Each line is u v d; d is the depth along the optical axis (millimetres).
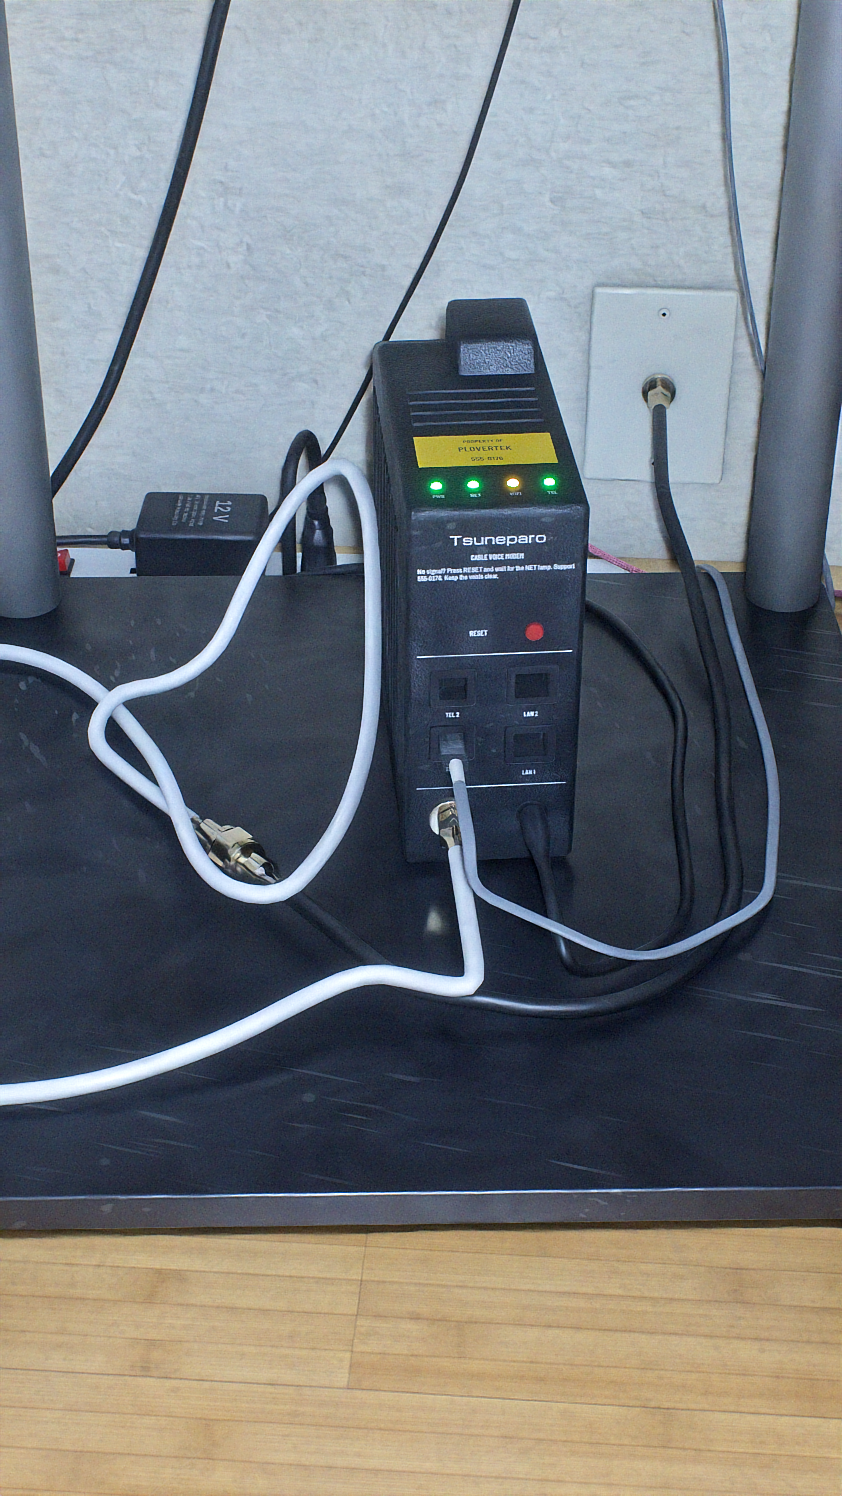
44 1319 790
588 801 918
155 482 1189
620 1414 758
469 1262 813
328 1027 804
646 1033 802
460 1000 799
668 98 1058
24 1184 740
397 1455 744
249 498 1138
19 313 957
